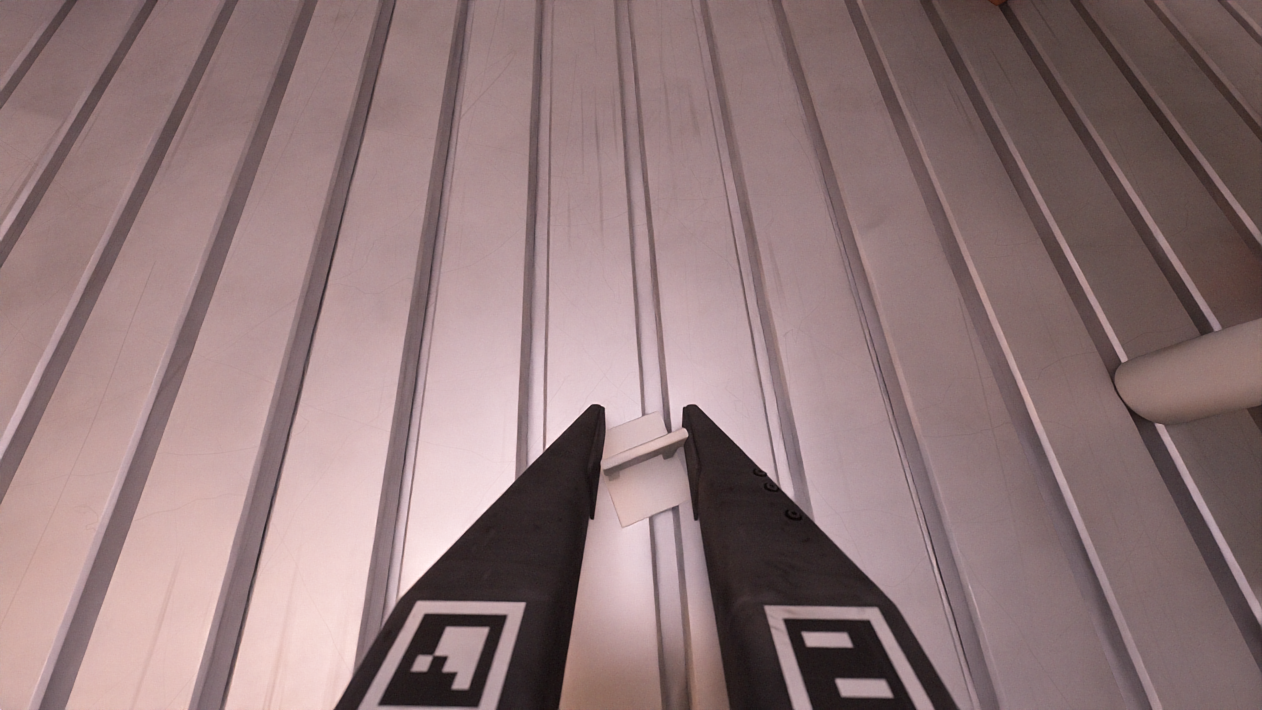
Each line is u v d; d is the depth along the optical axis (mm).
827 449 164
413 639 66
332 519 153
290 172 213
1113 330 185
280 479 158
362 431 165
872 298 192
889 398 185
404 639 66
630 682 136
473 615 70
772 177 216
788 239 201
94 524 151
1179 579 149
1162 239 204
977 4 272
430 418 167
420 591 75
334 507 154
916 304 189
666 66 246
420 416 168
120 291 187
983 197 212
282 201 206
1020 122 232
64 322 182
